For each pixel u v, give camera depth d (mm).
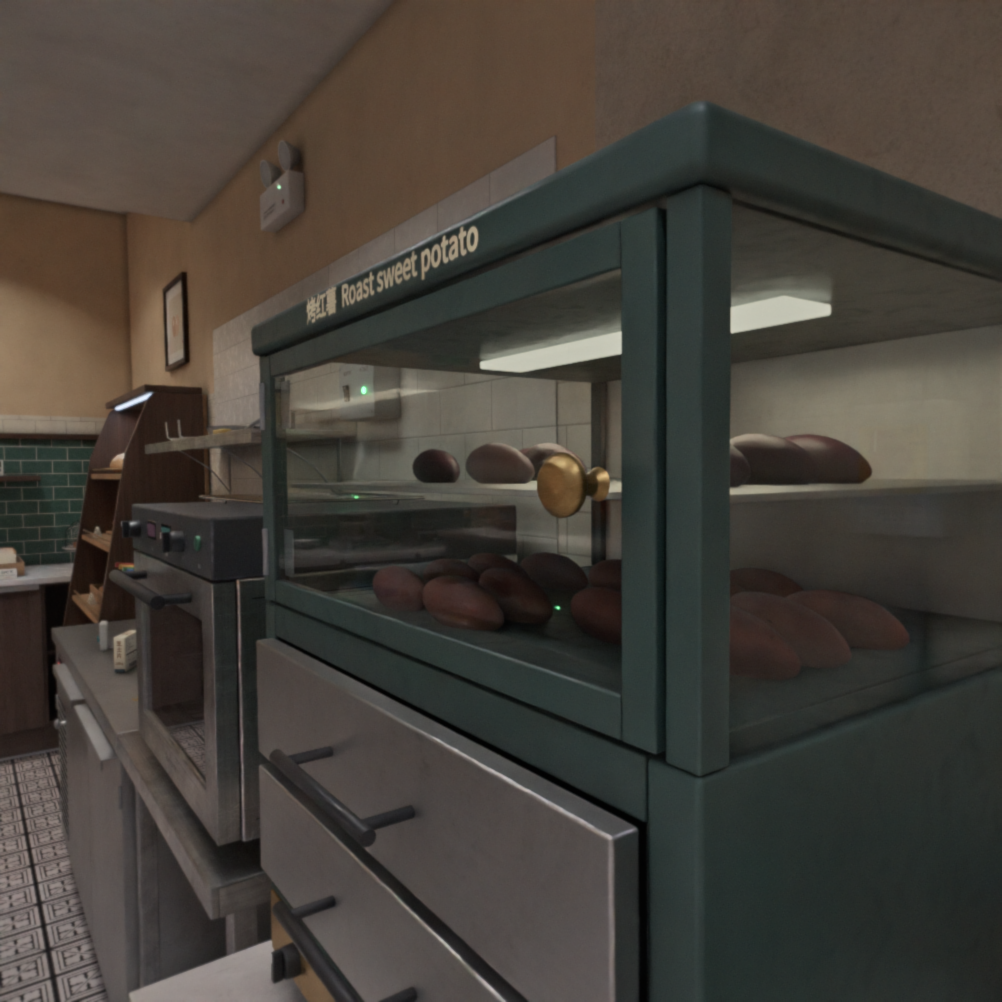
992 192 779
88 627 2816
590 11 1249
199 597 1141
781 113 971
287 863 758
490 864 460
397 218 1809
